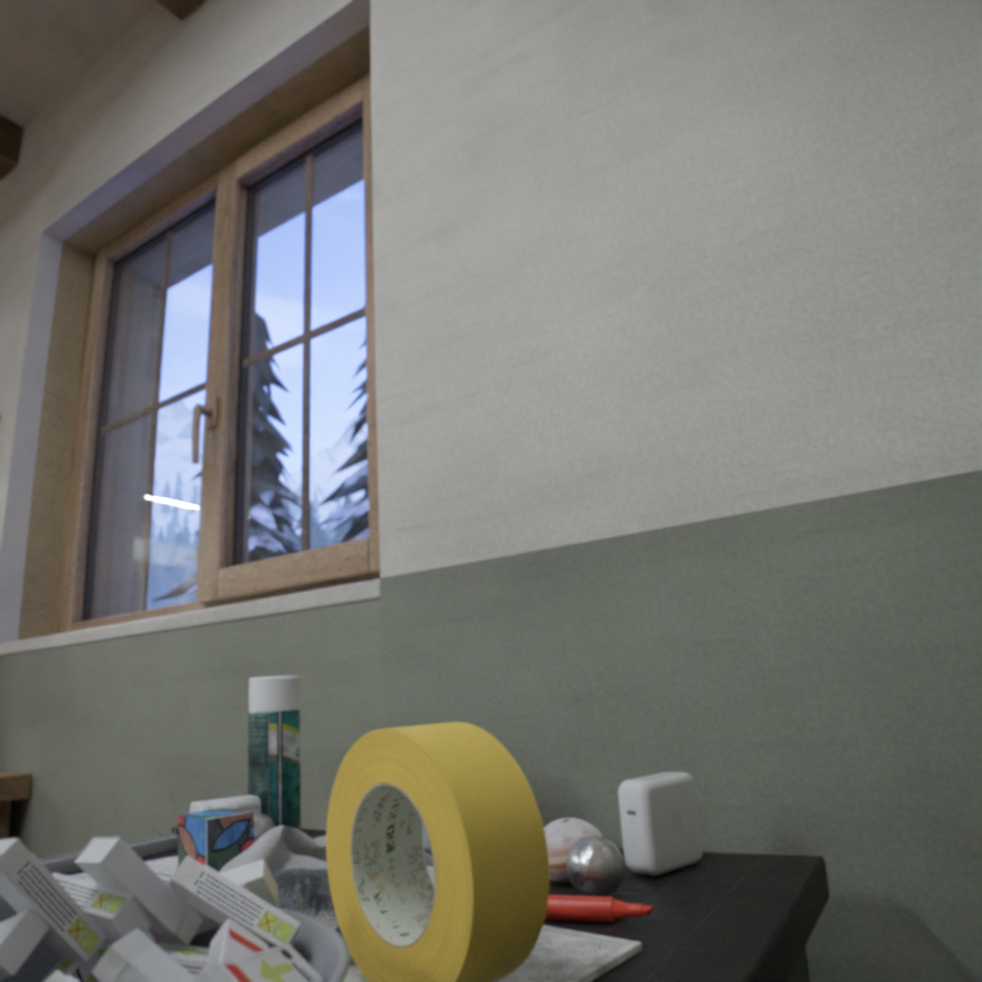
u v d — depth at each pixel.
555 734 0.833
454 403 1.008
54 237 1.949
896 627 0.667
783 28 0.844
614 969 0.383
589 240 0.938
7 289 1.972
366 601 1.026
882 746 0.654
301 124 1.554
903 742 0.645
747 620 0.742
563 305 0.941
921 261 0.714
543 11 1.063
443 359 1.035
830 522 0.716
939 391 0.684
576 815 0.800
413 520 1.008
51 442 1.841
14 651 1.557
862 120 0.773
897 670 0.659
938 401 0.683
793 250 0.789
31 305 1.860
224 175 1.684
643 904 0.495
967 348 0.677
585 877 0.507
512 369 0.966
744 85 0.859
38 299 1.879
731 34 0.882
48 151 2.016
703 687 0.753
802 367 0.760
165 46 1.737
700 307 0.837
